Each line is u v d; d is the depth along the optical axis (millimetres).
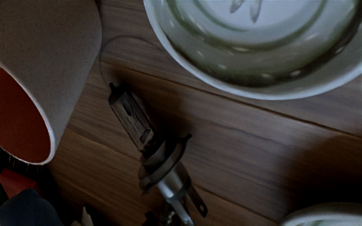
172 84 225
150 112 252
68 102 189
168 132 252
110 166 324
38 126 232
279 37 159
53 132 178
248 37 168
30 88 169
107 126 293
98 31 215
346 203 179
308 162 197
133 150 290
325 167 192
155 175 222
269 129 201
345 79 138
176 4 177
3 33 179
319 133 184
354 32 134
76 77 195
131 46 228
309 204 213
